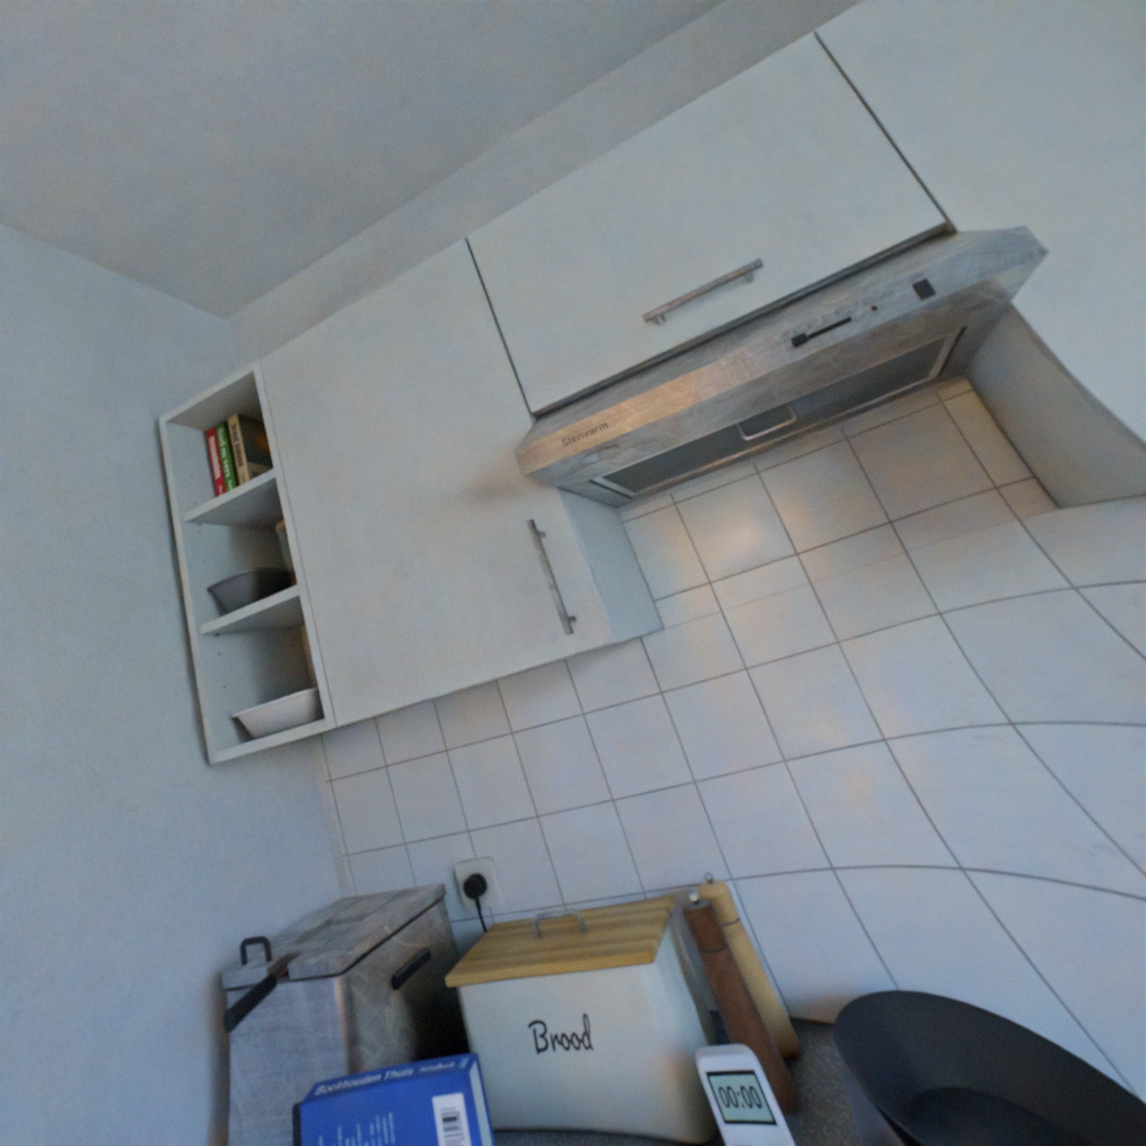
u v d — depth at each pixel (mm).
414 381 1237
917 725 1050
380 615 1174
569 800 1274
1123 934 962
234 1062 1057
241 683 1412
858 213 937
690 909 1016
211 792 1310
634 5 1398
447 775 1397
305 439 1333
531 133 1617
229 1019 966
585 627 1004
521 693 1358
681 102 1450
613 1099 963
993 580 1041
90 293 1599
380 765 1474
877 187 931
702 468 1225
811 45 1013
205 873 1226
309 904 1385
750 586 1201
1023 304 829
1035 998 982
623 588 1138
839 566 1142
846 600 1127
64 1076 980
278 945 1143
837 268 936
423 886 1253
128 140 1363
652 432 915
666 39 1496
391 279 1734
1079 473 915
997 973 992
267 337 1905
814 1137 917
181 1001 1110
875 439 1153
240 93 1338
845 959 1049
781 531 1195
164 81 1269
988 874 1000
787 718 1133
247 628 1456
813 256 955
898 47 955
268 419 1391
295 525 1302
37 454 1305
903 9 963
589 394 1094
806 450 1201
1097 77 855
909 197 910
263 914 1288
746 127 1036
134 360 1628
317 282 1855
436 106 1502
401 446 1222
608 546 1173
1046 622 1010
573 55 1476
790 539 1186
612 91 1536
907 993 983
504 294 1182
